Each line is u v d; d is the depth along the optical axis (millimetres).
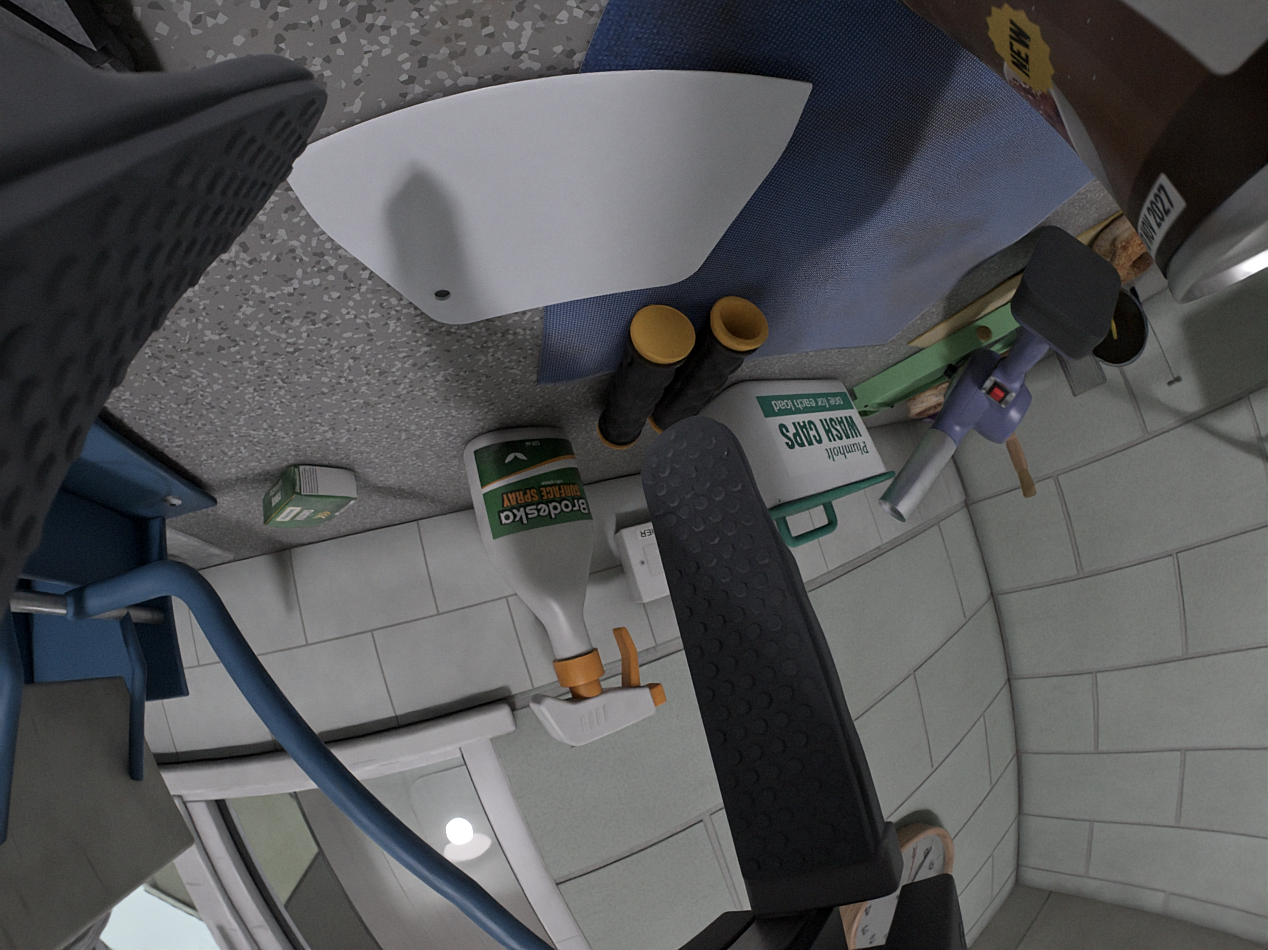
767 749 66
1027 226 181
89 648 120
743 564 81
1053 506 656
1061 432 617
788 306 239
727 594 81
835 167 133
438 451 289
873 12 63
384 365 175
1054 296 173
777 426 333
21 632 86
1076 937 344
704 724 74
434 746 350
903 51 76
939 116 104
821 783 58
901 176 139
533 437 298
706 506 91
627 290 176
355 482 260
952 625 721
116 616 114
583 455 409
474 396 235
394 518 403
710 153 112
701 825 448
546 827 390
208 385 126
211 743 267
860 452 371
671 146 107
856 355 356
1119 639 516
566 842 391
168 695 146
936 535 769
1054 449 638
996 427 335
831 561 628
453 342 181
